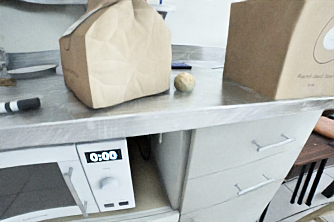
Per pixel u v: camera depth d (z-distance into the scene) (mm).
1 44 573
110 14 201
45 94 323
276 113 332
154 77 298
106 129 239
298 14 250
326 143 914
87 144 324
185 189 406
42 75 512
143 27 249
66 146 312
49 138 219
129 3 221
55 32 609
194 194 426
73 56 250
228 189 470
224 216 575
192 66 653
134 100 292
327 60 328
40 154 303
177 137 370
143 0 230
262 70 361
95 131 235
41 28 585
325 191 1021
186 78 328
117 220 431
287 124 409
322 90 372
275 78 319
